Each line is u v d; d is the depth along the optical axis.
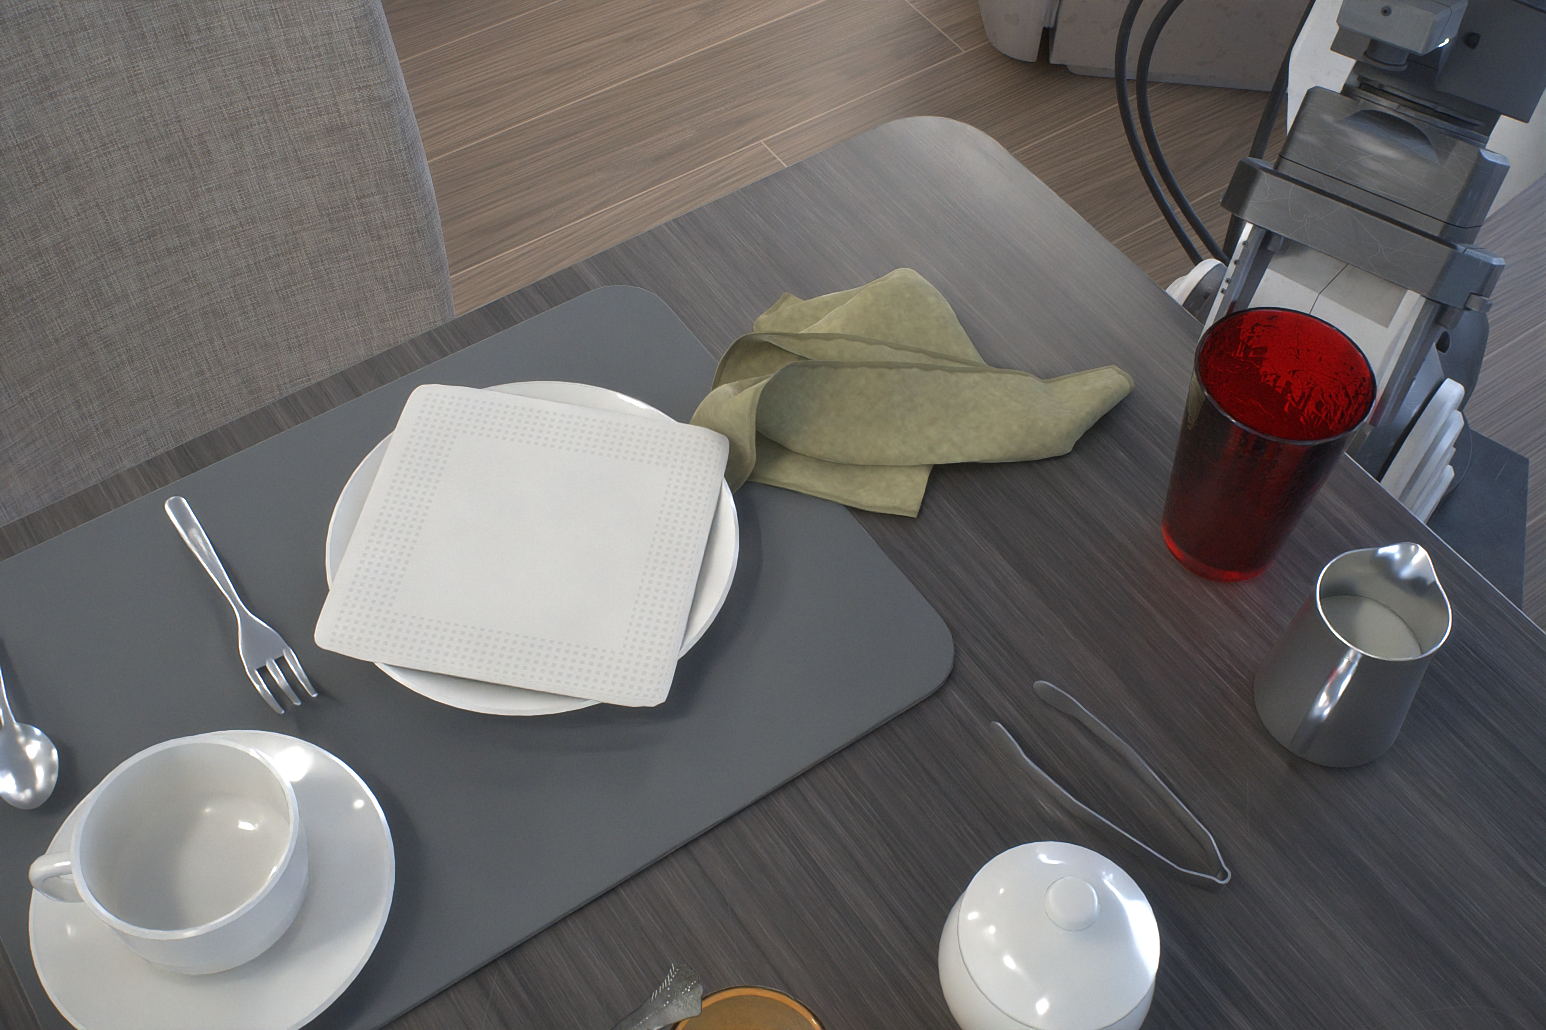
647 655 0.769
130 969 0.685
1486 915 0.735
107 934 0.693
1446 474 1.433
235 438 0.865
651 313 0.921
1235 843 0.751
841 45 2.239
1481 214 0.731
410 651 0.766
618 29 2.242
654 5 2.275
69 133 1.055
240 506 0.835
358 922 0.695
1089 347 0.923
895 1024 0.698
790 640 0.801
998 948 0.646
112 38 1.042
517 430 0.843
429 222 1.204
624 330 0.913
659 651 0.770
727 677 0.788
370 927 0.693
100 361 1.139
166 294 1.143
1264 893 0.738
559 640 0.772
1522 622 0.826
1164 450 0.882
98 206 1.086
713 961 0.711
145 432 1.192
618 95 2.165
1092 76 2.220
